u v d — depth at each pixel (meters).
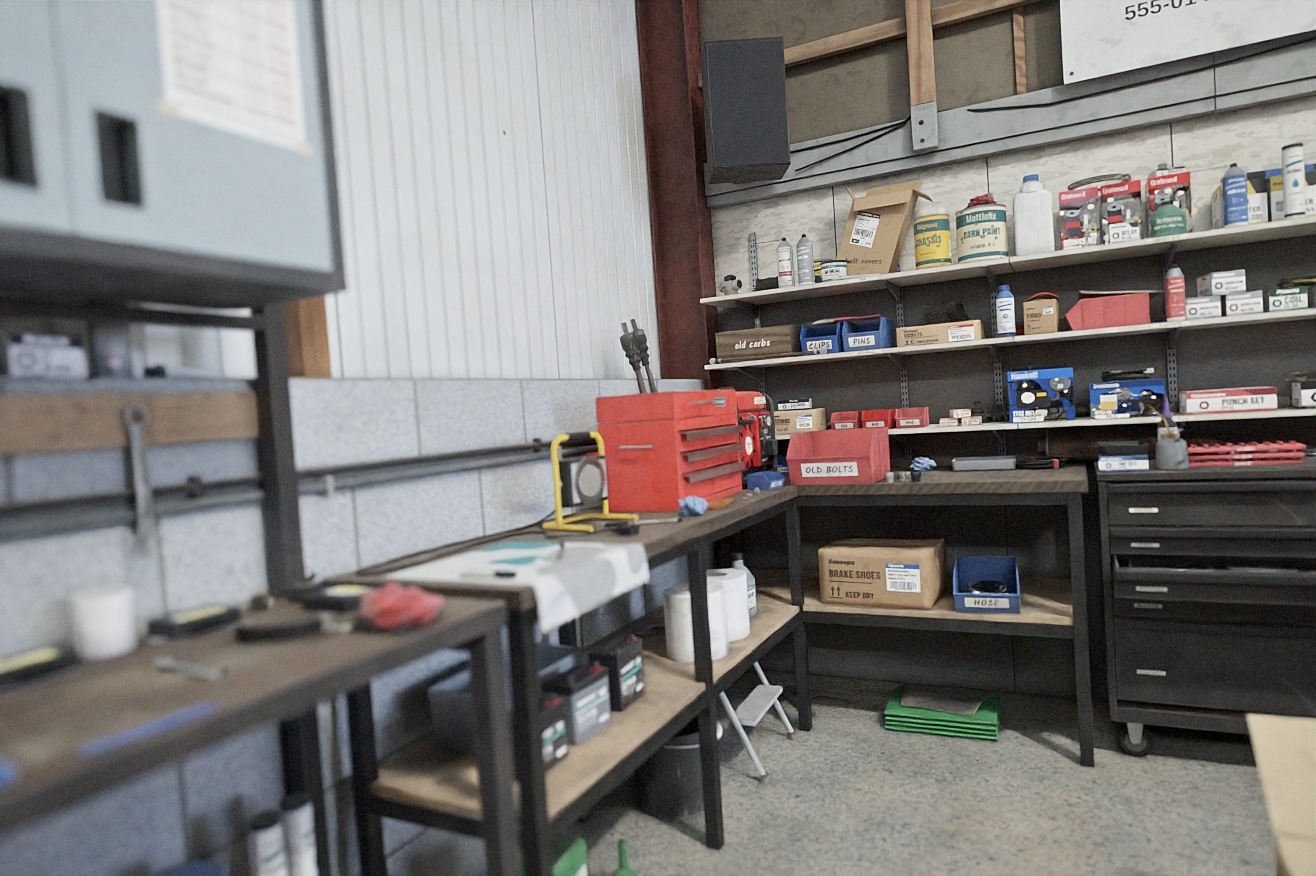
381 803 1.723
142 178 1.108
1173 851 2.107
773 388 3.642
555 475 2.195
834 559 2.986
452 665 2.147
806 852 2.220
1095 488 3.085
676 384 3.424
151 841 1.446
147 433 1.451
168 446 1.504
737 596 2.627
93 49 1.061
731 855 2.230
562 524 2.208
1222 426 2.890
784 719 2.974
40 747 0.888
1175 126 2.898
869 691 3.388
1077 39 2.908
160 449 1.491
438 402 2.144
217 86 1.214
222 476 1.596
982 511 3.274
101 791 0.844
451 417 2.186
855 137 3.333
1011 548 3.234
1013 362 3.187
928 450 3.354
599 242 3.301
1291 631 2.366
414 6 2.412
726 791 2.600
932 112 3.152
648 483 2.467
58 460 1.341
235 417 1.604
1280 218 2.626
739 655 2.475
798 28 3.480
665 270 3.760
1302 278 2.568
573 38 3.193
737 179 3.401
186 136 1.168
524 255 2.843
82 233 1.039
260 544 1.662
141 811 1.433
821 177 3.425
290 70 1.330
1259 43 2.717
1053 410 3.031
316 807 1.671
